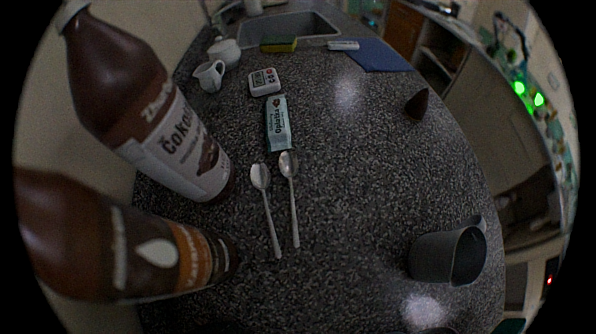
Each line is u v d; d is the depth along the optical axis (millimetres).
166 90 104
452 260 102
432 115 289
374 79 343
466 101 916
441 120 283
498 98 575
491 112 681
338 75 353
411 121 284
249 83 330
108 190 144
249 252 208
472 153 242
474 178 218
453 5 1823
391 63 372
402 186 231
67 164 74
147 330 97
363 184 239
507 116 532
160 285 71
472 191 209
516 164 504
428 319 131
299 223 222
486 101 703
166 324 138
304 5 691
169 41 306
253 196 243
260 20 626
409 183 232
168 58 313
